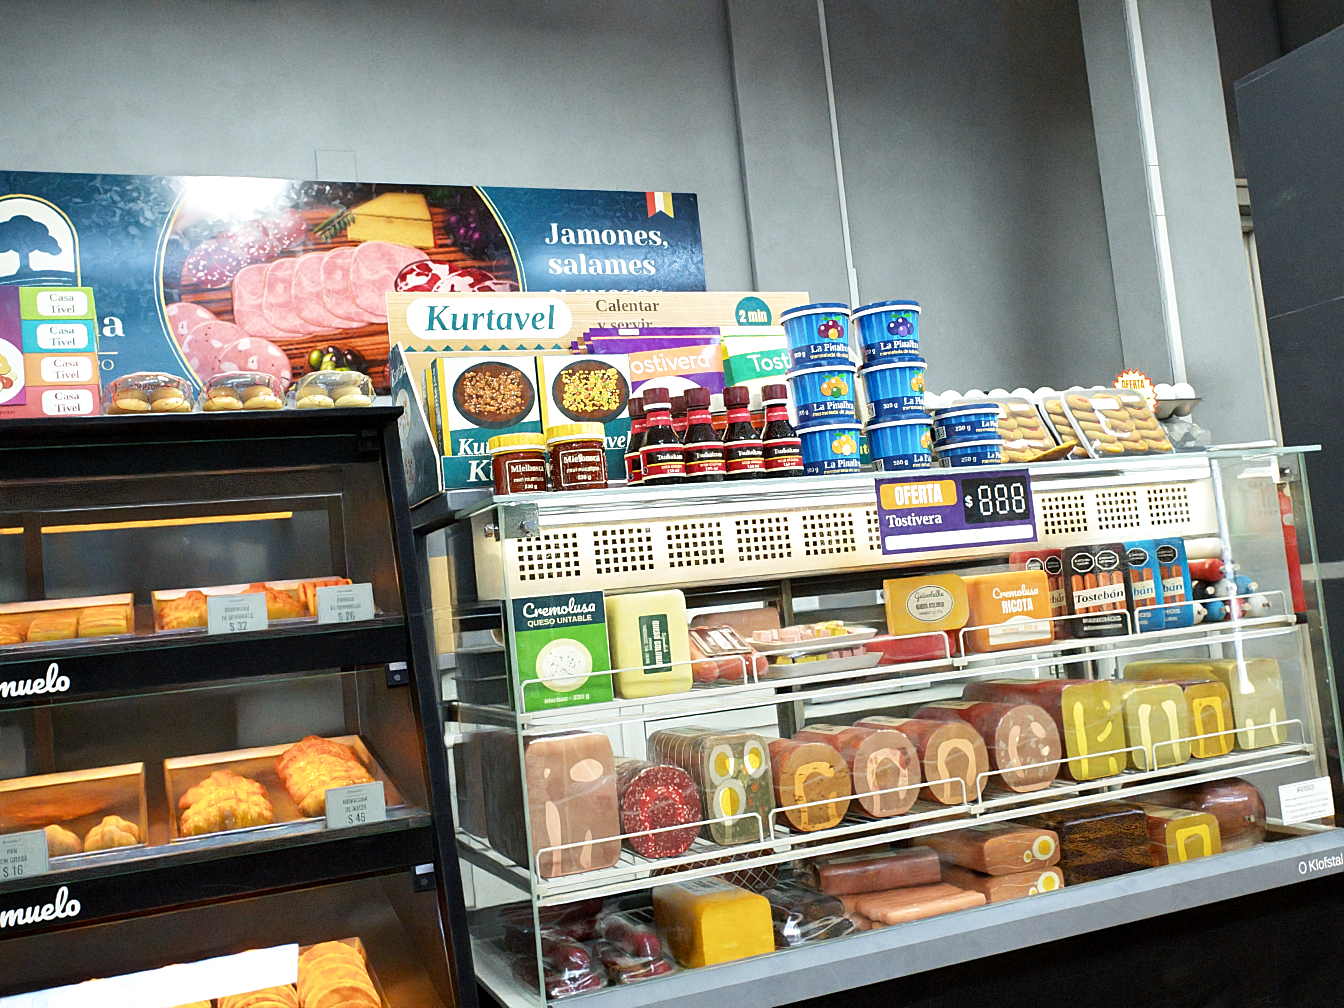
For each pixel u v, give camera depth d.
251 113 3.648
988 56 4.663
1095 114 3.933
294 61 3.710
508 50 3.963
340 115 3.743
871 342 1.908
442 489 1.823
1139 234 3.794
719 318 2.305
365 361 3.687
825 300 4.252
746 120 4.213
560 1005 1.563
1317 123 2.669
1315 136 2.675
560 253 3.948
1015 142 4.667
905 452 1.882
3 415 1.577
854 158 4.397
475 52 3.922
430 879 1.616
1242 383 3.810
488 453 1.824
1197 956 1.931
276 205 3.641
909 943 1.731
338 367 3.656
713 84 4.222
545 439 1.859
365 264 3.718
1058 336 4.644
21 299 1.599
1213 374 3.771
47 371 1.601
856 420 1.868
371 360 3.694
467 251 3.837
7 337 1.586
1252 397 3.819
